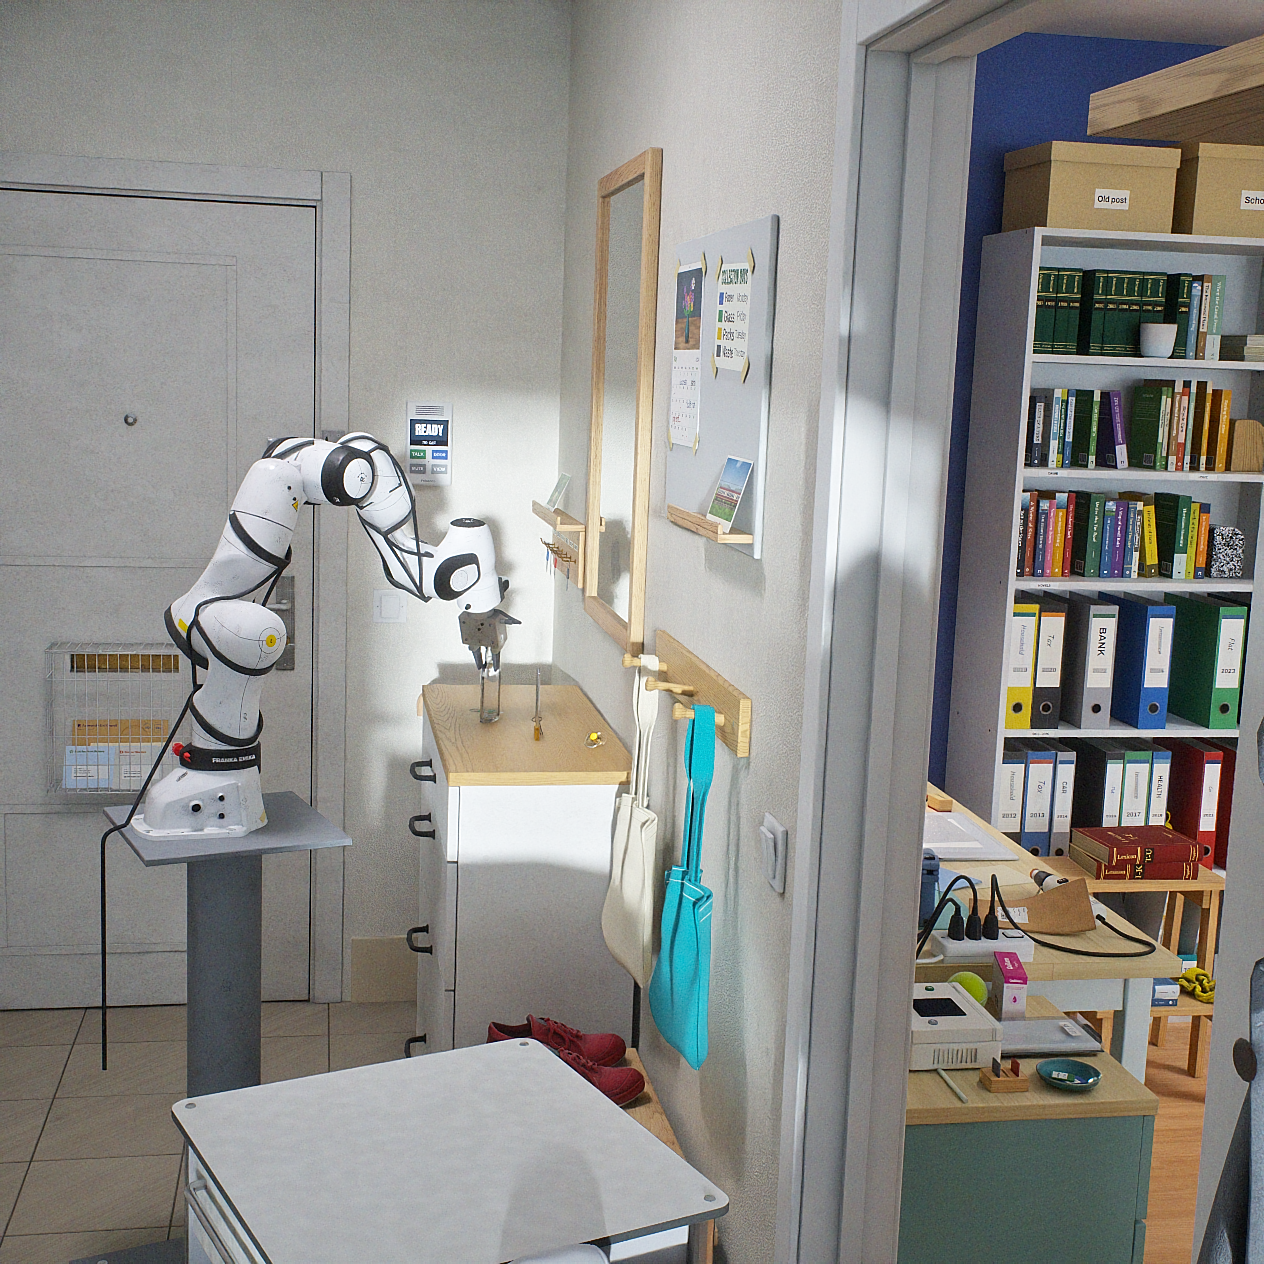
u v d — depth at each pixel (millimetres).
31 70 3949
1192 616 4467
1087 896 2921
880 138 1900
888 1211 2117
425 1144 1737
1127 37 4349
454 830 3026
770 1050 2247
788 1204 2109
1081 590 4578
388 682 4323
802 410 2124
